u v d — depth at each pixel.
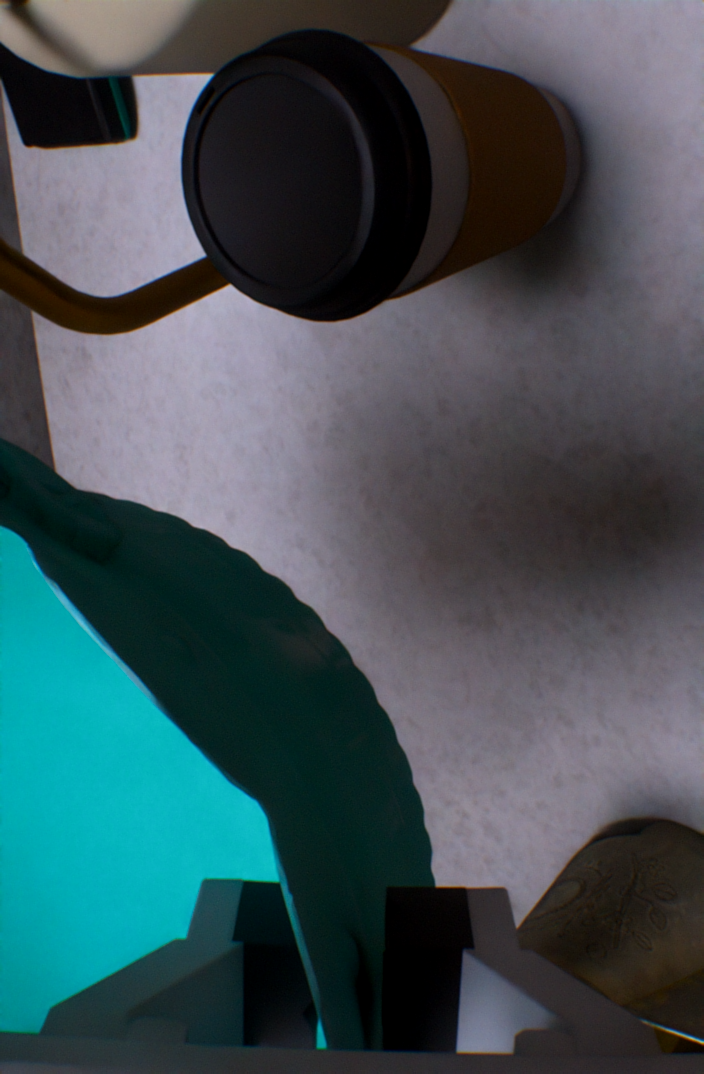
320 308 0.282
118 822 0.254
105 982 0.121
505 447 0.387
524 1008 0.123
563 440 0.374
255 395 0.446
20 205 0.496
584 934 0.345
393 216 0.265
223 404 0.457
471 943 0.134
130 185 0.454
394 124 0.261
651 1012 0.323
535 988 0.124
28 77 0.437
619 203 0.341
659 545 0.364
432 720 0.439
